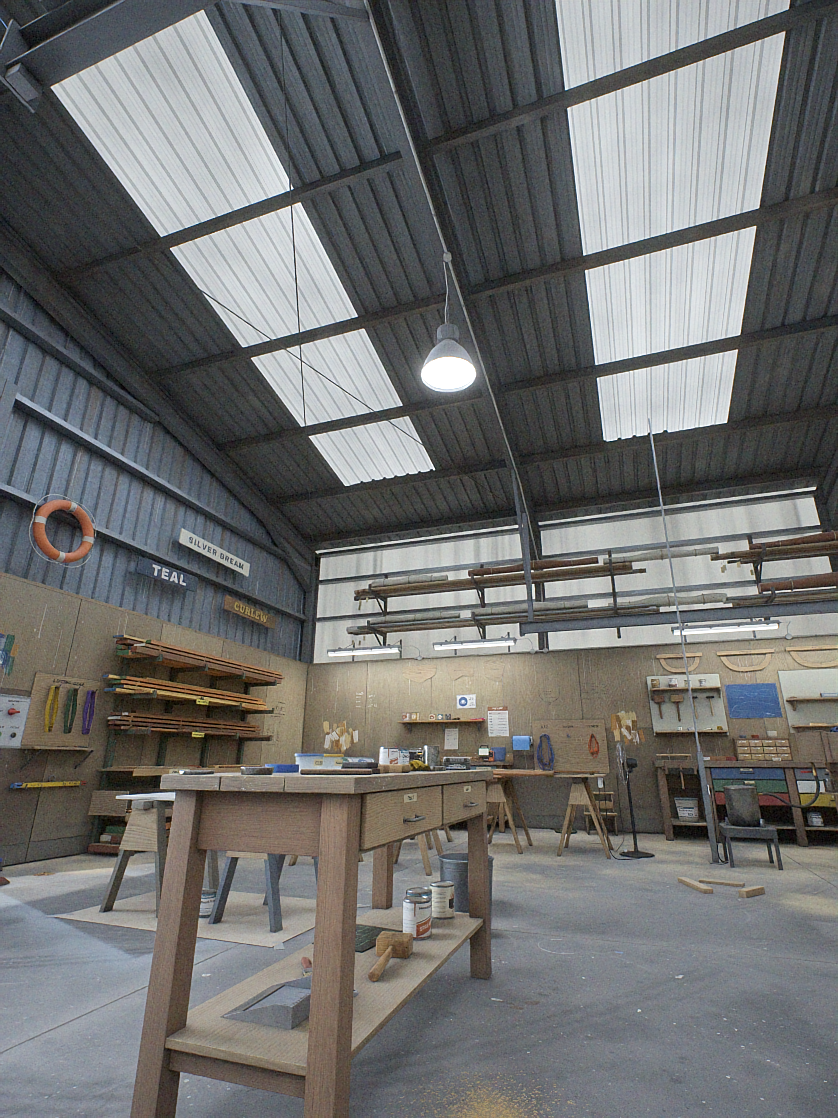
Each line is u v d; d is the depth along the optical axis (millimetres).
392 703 9006
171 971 1425
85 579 6105
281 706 8872
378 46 3878
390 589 9093
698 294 5730
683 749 7455
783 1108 1493
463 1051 1780
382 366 6804
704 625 7401
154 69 4419
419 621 8835
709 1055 1762
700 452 7714
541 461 7874
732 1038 1871
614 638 8415
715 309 5863
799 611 6678
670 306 5880
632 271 5572
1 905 3544
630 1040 1855
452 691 8742
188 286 6058
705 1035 1891
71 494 6060
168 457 7472
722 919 3295
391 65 4173
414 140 4582
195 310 6297
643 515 8715
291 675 9231
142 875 4488
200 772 1569
